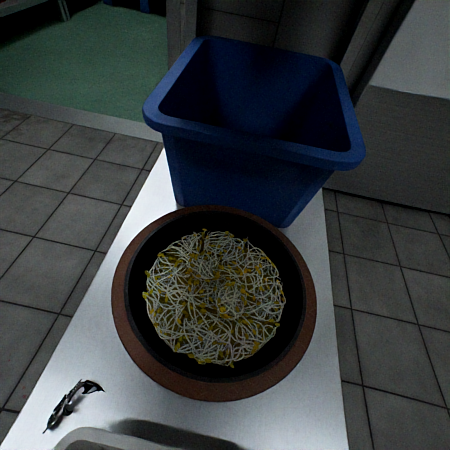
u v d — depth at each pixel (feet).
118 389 1.380
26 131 3.625
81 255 2.556
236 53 2.449
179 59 2.020
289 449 1.310
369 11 2.157
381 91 2.501
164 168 2.493
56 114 3.949
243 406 1.396
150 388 1.398
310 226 2.248
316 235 2.194
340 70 2.267
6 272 2.368
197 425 1.325
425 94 2.464
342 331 2.381
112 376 1.413
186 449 1.265
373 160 3.065
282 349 1.234
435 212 3.550
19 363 1.957
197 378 1.104
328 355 1.607
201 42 2.304
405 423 2.005
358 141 1.571
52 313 2.195
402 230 3.268
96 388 1.372
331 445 1.340
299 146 1.462
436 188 3.196
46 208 2.856
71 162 3.346
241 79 2.599
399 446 1.916
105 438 1.036
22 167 3.194
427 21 2.095
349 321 2.448
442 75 2.336
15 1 5.126
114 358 1.466
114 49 5.675
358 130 1.653
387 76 2.406
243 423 1.351
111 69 5.078
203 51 2.402
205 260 1.603
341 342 2.319
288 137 2.926
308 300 1.391
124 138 3.777
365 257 2.938
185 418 1.336
